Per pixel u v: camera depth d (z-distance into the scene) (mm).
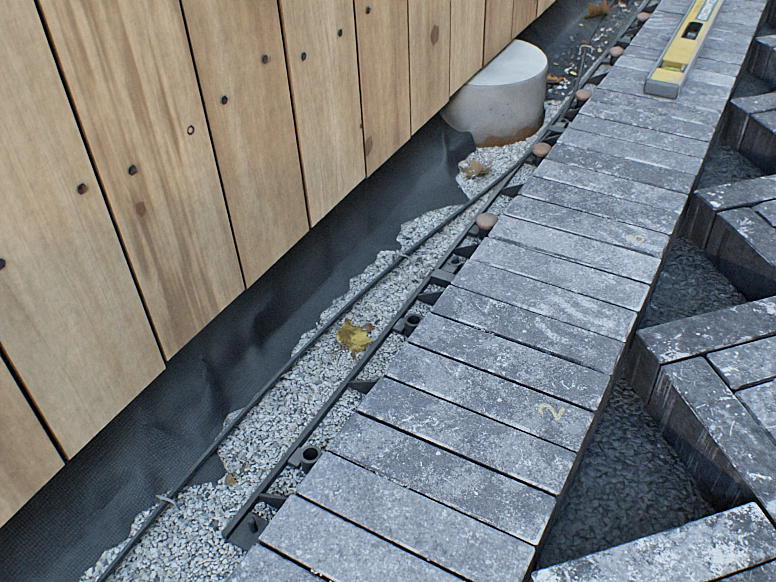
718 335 837
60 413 643
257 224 830
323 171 922
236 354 905
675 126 1225
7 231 537
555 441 734
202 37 658
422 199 1210
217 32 673
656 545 638
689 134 1202
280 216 868
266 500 773
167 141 659
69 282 607
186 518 768
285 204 869
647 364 836
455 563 635
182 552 737
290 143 839
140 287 688
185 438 826
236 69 714
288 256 1020
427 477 706
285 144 830
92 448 775
